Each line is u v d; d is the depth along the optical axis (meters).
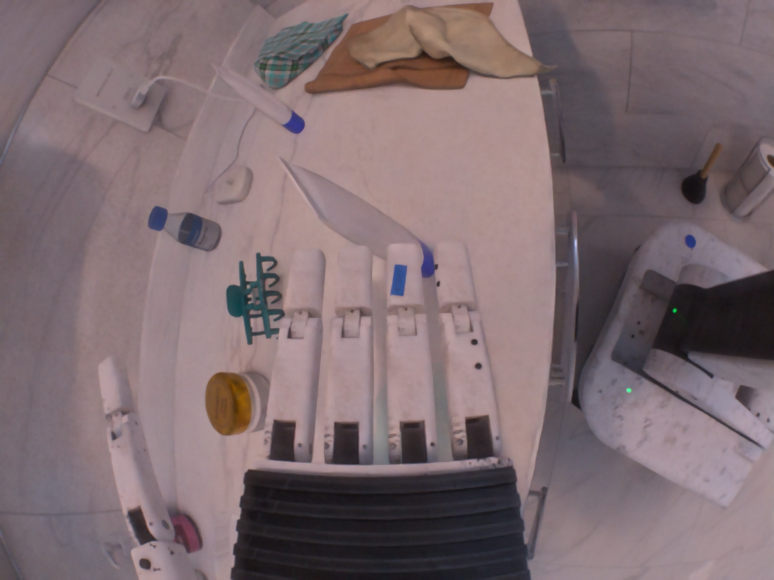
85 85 0.255
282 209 0.353
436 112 0.275
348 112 0.333
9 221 0.202
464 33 0.249
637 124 0.669
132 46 0.305
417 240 0.229
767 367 0.142
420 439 0.093
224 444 0.341
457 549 0.060
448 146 0.263
